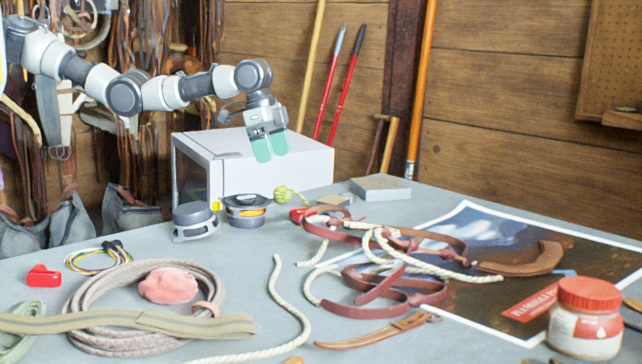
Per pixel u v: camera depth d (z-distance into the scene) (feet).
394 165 10.065
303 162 7.714
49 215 10.997
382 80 10.037
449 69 9.059
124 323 3.022
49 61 5.405
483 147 8.834
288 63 11.695
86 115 14.001
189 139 8.501
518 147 8.430
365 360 2.886
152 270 3.686
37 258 4.088
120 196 11.624
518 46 8.211
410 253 3.676
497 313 3.239
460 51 8.877
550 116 8.033
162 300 3.416
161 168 15.776
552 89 7.959
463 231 4.275
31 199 12.429
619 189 7.527
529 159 8.338
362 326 3.166
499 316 3.211
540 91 8.081
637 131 7.273
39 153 11.544
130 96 5.198
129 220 10.616
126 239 4.344
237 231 4.417
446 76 9.116
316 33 10.629
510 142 8.508
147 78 5.315
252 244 4.191
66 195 11.047
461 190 9.223
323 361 2.888
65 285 3.704
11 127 11.089
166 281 3.404
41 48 5.405
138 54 13.942
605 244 3.968
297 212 4.498
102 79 5.290
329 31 10.761
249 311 3.343
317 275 3.723
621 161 7.460
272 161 7.614
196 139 8.487
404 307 3.231
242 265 3.886
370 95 10.277
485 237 4.167
